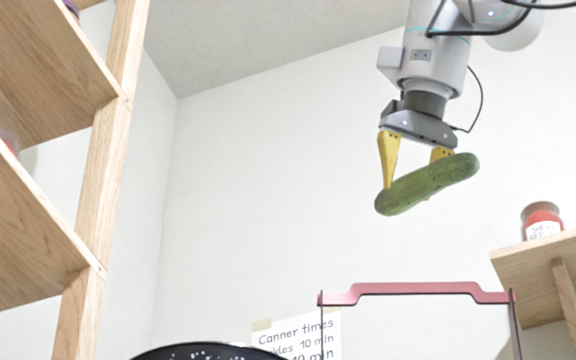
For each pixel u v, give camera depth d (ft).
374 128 8.281
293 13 8.844
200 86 9.355
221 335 7.559
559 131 7.542
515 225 7.174
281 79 9.084
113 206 5.230
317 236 7.804
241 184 8.458
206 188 8.585
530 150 7.536
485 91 8.073
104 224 5.098
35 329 6.475
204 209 8.440
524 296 6.419
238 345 5.458
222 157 8.745
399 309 7.110
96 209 5.111
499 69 8.164
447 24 5.465
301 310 7.426
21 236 4.760
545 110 7.718
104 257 5.011
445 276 7.135
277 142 8.605
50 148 7.230
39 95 5.620
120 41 5.942
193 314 7.786
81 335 4.633
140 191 8.312
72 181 7.386
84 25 8.181
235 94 9.193
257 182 8.402
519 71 8.068
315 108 8.687
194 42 9.047
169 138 9.082
